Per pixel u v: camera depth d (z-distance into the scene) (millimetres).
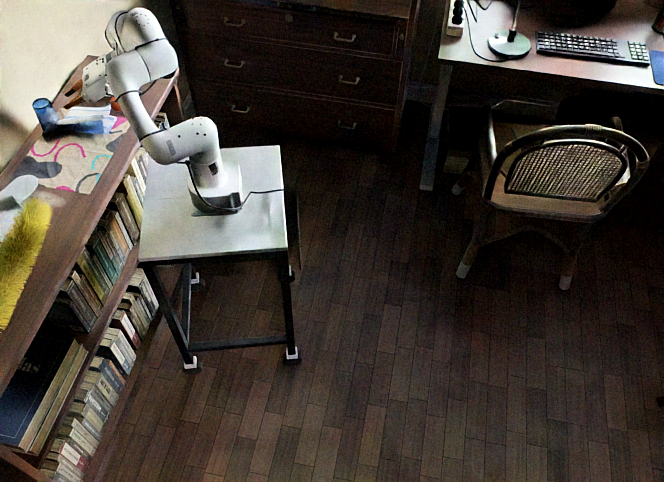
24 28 1622
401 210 2597
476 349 2207
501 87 2880
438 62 2047
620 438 2021
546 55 2056
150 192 1645
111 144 1675
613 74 2002
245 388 2097
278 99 2565
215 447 1972
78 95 1624
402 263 2430
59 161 1632
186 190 1653
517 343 2226
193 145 1404
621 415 2069
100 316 1737
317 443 1988
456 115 2749
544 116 2951
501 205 2027
